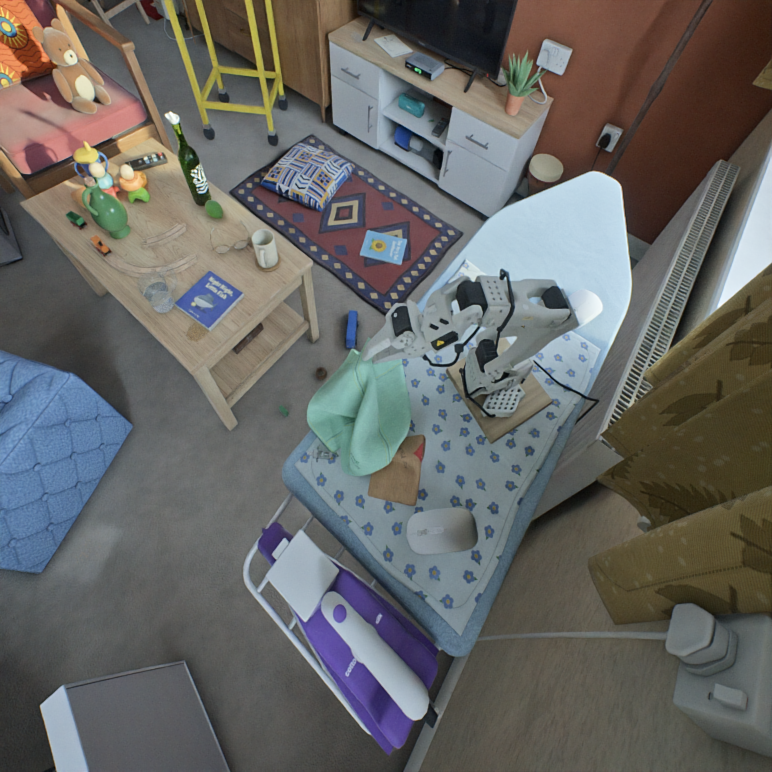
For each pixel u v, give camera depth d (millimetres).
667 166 1868
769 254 884
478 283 461
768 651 334
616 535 732
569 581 809
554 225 927
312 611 464
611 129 1893
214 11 2636
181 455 1505
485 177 2063
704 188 1262
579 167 2112
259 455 1524
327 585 477
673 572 412
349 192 2314
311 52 2295
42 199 1494
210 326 1247
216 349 1232
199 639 1230
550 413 682
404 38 2213
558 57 1864
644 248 2129
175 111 2612
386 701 429
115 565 1315
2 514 1114
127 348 1719
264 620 1264
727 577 359
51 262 1925
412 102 2214
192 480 1462
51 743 687
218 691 1173
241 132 2550
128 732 812
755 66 1539
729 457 449
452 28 1913
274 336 1615
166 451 1509
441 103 2411
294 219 2172
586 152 2049
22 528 1180
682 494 521
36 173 1726
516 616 982
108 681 839
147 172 1613
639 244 2134
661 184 1924
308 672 1206
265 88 2233
